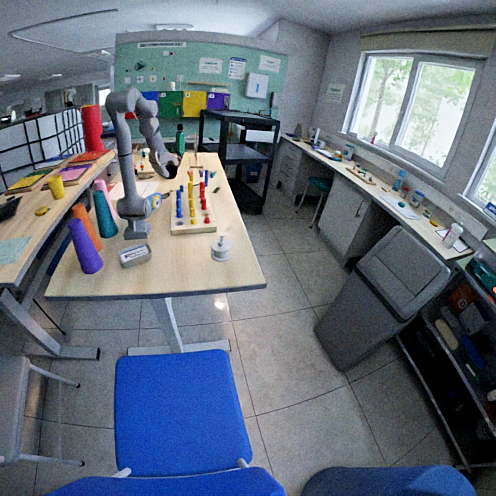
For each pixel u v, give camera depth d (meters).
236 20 2.000
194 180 1.133
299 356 1.157
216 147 2.065
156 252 0.648
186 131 2.548
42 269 0.807
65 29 1.305
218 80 2.205
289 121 2.823
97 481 0.175
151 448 0.393
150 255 0.605
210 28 2.368
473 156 0.907
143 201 0.634
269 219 2.340
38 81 3.839
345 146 2.067
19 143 1.065
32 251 0.464
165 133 2.482
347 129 2.292
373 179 1.692
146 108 0.589
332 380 1.043
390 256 0.815
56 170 0.956
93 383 0.796
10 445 0.210
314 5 1.273
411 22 0.924
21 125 1.019
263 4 1.443
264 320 1.335
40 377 0.686
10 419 0.265
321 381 1.036
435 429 0.713
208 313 1.314
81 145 2.034
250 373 1.043
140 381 0.552
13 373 0.380
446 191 1.185
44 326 0.929
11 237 0.478
